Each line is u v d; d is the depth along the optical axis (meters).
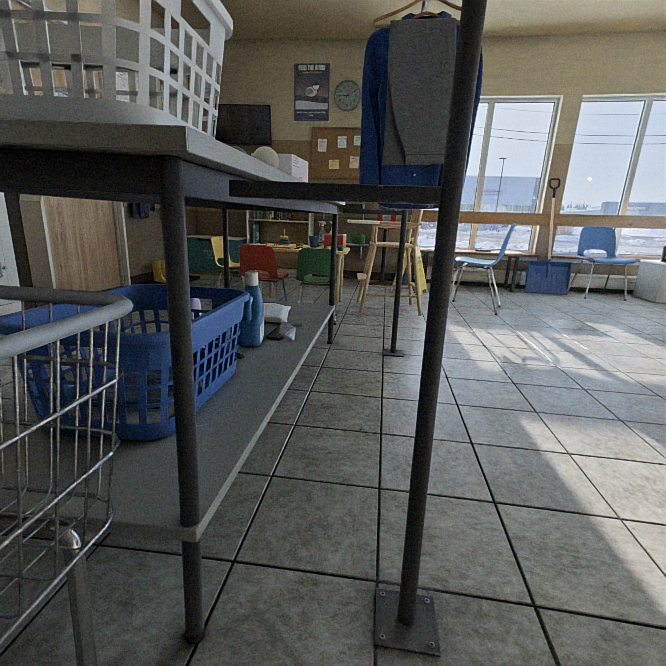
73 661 0.744
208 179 0.673
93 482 0.819
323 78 4.910
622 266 5.024
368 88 1.802
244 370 1.424
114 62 0.605
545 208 4.965
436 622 0.827
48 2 3.081
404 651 0.776
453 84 0.582
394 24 1.617
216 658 0.752
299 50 4.871
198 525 0.717
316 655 0.762
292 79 4.956
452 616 0.847
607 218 4.866
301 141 5.116
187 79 5.095
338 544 1.012
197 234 5.580
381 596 0.875
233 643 0.777
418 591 0.898
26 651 0.759
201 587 0.760
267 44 4.898
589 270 5.080
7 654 0.754
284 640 0.786
